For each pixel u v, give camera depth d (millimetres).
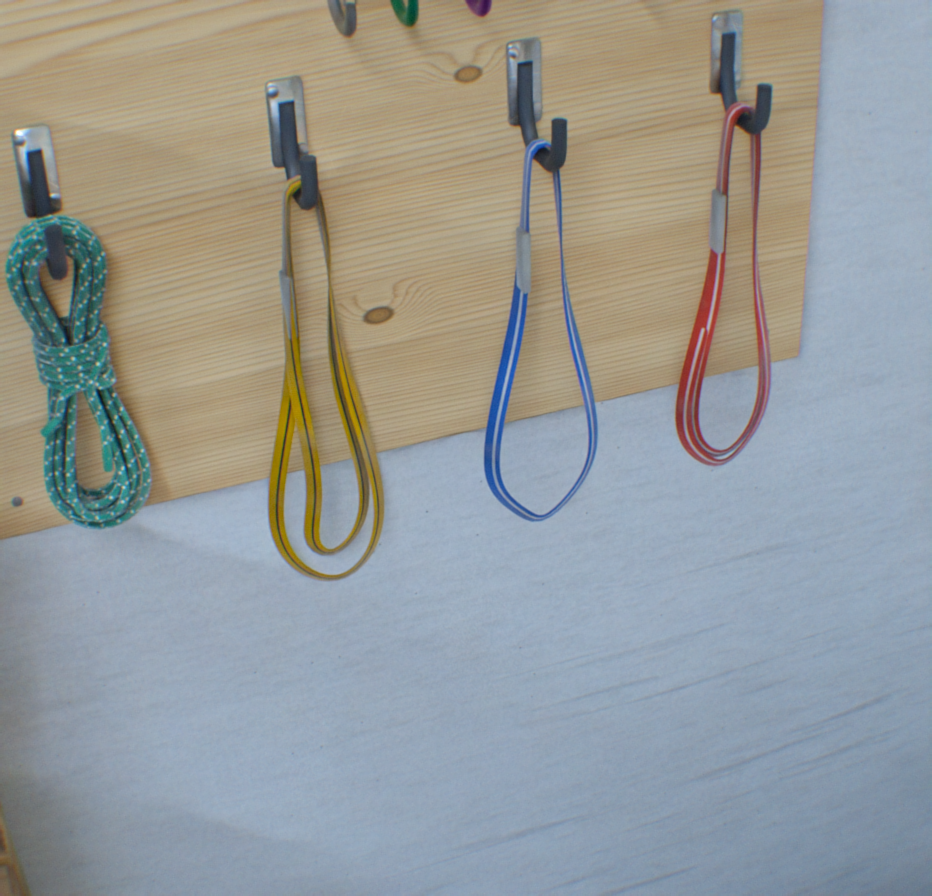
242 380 1085
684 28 1058
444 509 1230
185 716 1251
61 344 966
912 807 1678
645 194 1119
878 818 1665
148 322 1037
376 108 1013
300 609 1233
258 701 1268
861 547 1421
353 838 1392
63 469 1027
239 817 1330
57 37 913
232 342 1067
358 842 1397
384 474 1193
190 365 1065
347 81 996
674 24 1053
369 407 1133
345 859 1403
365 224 1055
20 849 1266
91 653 1186
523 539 1274
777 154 1139
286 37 965
